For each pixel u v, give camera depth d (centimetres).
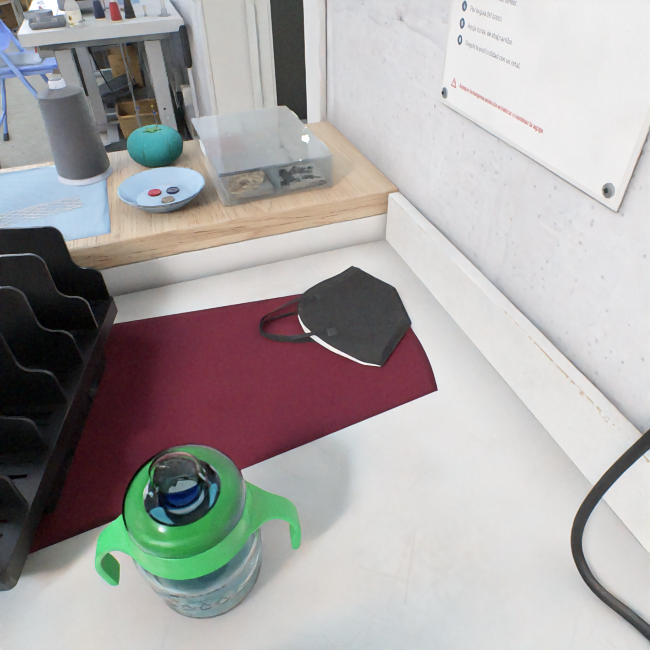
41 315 43.2
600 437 35.0
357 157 65.6
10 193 59.3
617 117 29.3
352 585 32.1
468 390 44.0
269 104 181.5
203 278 56.6
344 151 67.1
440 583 32.1
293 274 56.9
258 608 31.1
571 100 32.2
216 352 47.8
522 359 41.5
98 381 44.2
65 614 30.8
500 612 30.7
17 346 39.8
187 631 30.1
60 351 40.4
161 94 204.4
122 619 30.6
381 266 57.9
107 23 182.1
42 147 288.7
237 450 39.6
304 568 32.9
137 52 407.5
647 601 31.0
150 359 47.1
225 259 57.1
